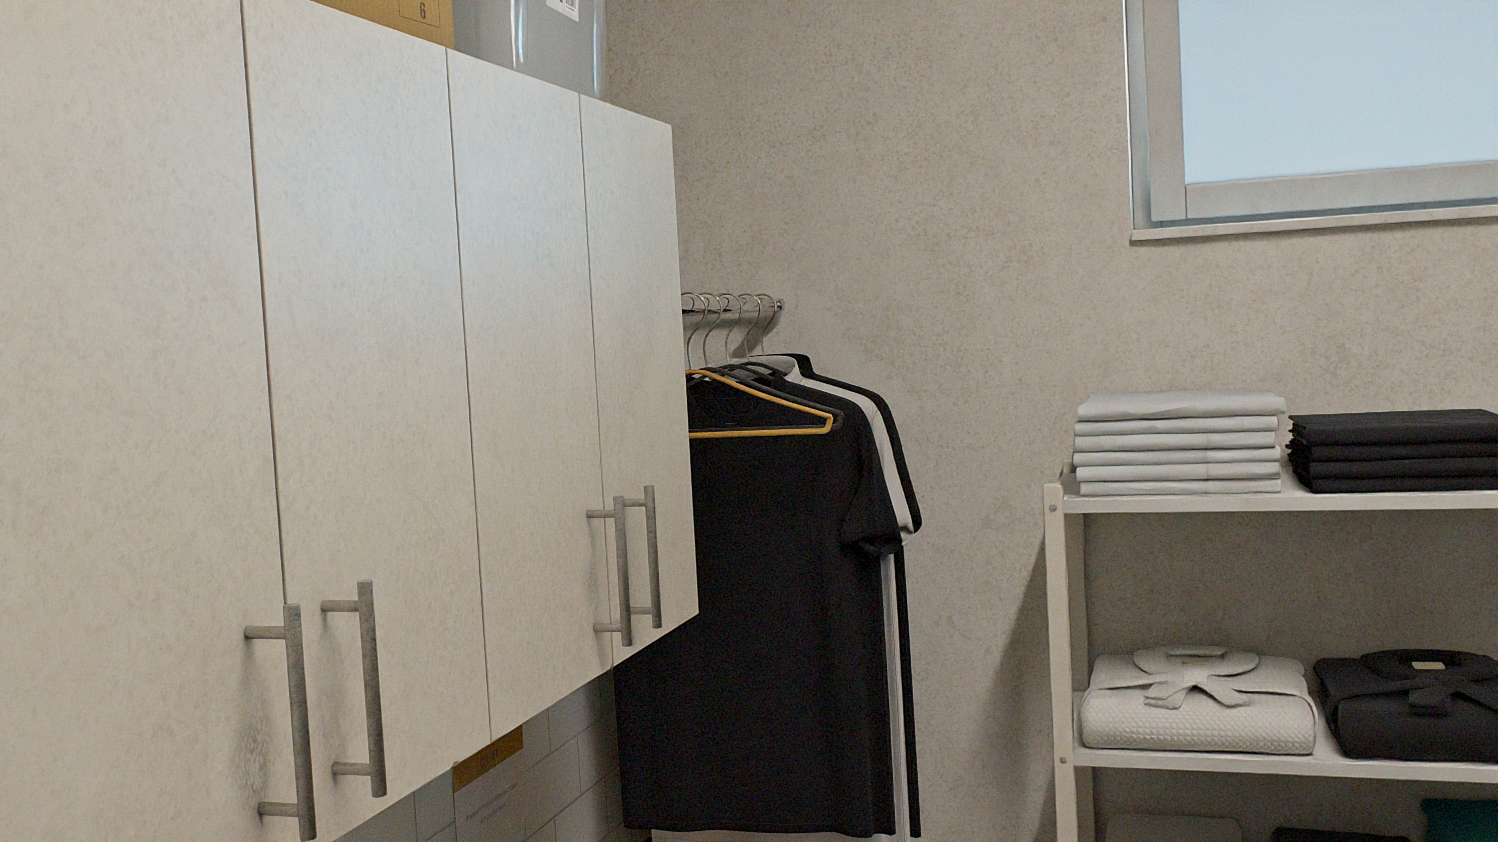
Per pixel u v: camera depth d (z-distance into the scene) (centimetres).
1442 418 196.7
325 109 112.5
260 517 103.0
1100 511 197.5
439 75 130.0
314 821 100.7
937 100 237.0
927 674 244.6
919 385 241.4
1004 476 238.1
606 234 165.9
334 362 112.6
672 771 222.9
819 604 215.8
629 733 225.2
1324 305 221.1
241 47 102.8
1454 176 217.5
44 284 84.4
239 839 99.6
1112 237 230.0
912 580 244.2
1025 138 233.1
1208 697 201.9
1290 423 223.9
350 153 115.7
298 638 99.7
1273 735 193.0
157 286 93.6
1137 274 229.3
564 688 151.0
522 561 142.6
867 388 244.2
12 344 81.9
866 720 215.9
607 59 253.9
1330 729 198.2
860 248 242.8
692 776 222.7
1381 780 223.6
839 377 245.5
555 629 149.4
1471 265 214.4
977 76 234.7
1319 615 224.6
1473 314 214.8
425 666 124.2
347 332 114.4
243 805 100.2
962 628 242.2
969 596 241.4
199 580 96.5
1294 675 210.0
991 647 240.9
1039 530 237.0
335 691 111.2
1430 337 216.9
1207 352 226.9
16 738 81.3
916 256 239.9
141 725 90.8
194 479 96.4
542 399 148.2
